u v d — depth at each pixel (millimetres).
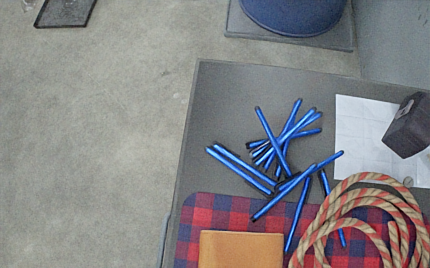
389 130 386
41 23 1578
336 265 356
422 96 339
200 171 405
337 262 357
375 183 388
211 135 420
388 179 377
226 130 421
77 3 1604
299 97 431
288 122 394
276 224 378
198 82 445
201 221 384
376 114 417
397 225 366
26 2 1653
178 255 371
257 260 341
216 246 349
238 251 346
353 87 433
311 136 413
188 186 400
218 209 387
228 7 1496
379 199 370
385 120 414
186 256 370
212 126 424
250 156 401
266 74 445
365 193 371
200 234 367
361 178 377
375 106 421
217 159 405
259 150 397
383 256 344
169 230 383
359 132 410
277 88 437
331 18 1330
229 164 399
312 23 1321
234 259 343
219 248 348
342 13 1445
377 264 352
